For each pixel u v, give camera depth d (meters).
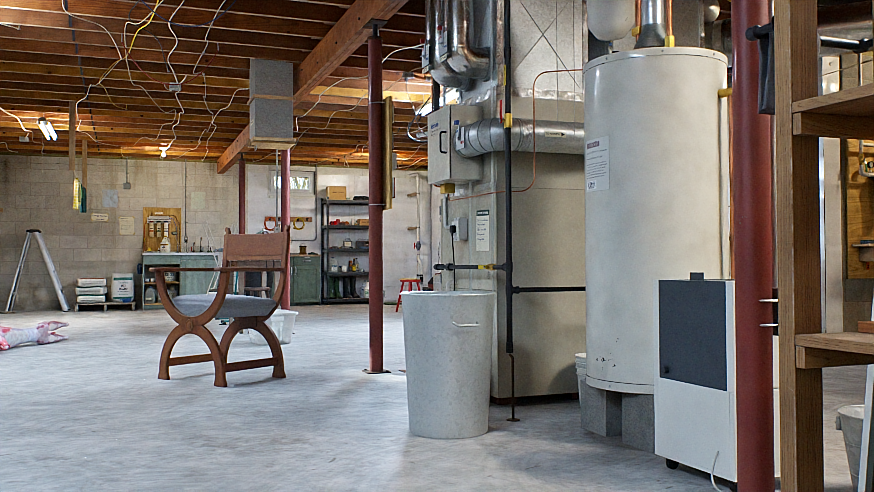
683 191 2.931
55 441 3.135
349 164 14.291
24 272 12.473
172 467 2.721
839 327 6.542
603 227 3.057
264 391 4.351
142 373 5.106
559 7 4.039
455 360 3.130
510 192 3.549
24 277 12.472
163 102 8.905
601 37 3.483
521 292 3.906
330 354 6.133
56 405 3.947
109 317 10.700
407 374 3.252
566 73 4.046
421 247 14.799
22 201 12.483
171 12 5.844
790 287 1.406
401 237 14.661
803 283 1.408
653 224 2.937
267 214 13.808
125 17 5.731
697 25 4.366
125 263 12.995
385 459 2.817
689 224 2.932
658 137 2.939
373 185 5.093
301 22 6.182
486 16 4.038
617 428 3.181
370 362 5.085
